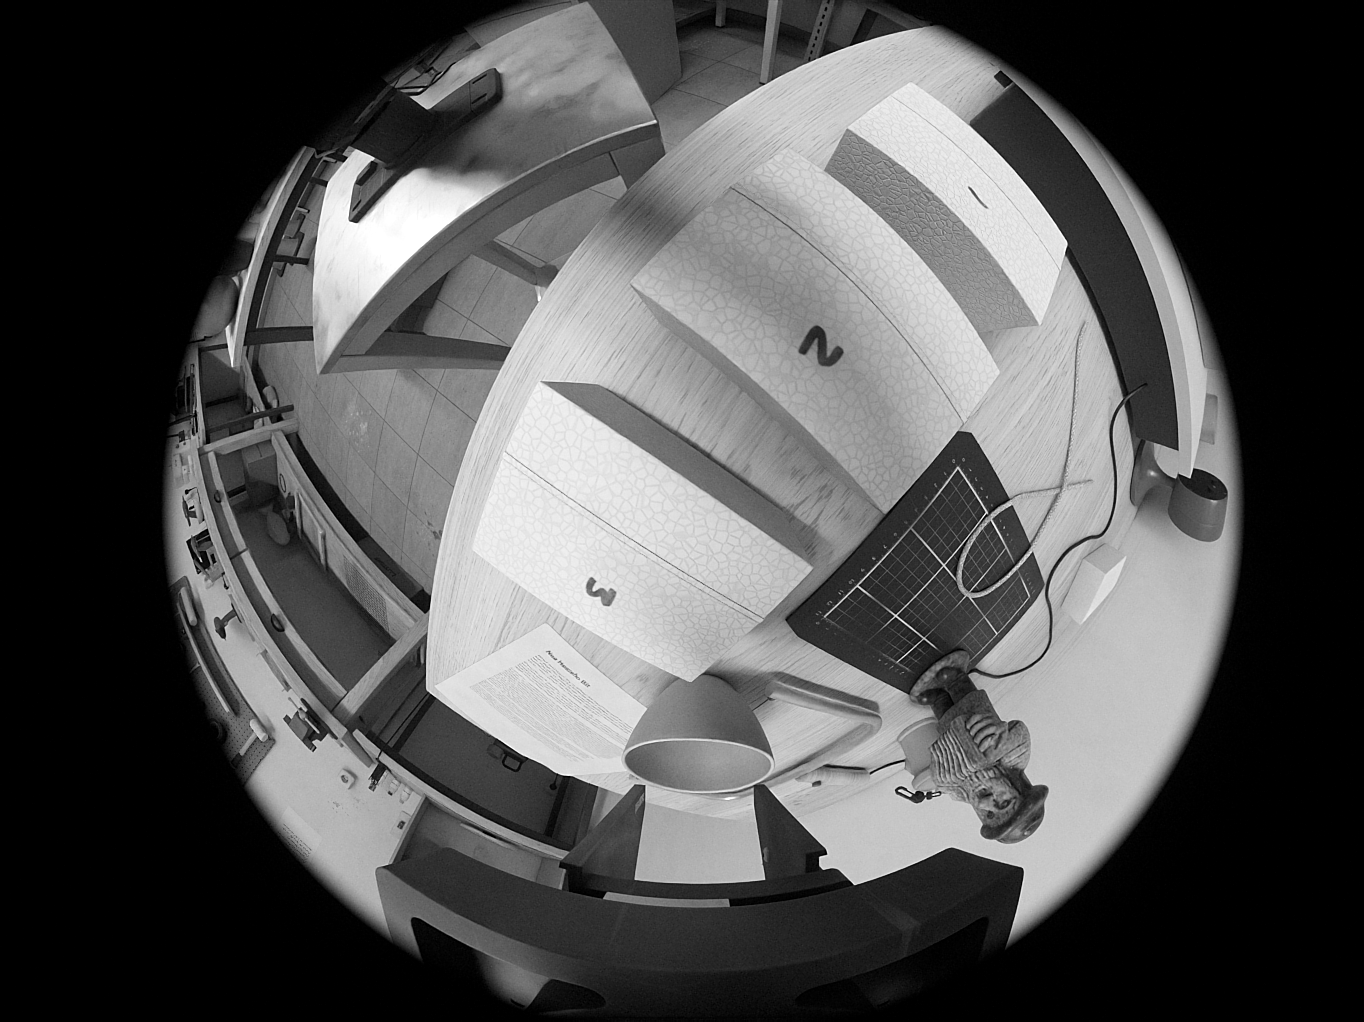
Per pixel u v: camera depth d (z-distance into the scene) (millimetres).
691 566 114
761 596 118
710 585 117
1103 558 158
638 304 134
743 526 108
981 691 166
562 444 100
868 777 276
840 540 175
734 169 104
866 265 76
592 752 275
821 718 239
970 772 115
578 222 683
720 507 106
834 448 98
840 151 67
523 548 114
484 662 229
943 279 103
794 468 161
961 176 52
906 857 186
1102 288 70
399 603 973
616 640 129
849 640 198
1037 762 148
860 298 80
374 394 858
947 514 164
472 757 1006
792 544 121
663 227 119
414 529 1078
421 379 851
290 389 786
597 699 233
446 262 149
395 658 776
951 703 187
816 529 173
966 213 60
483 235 144
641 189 109
